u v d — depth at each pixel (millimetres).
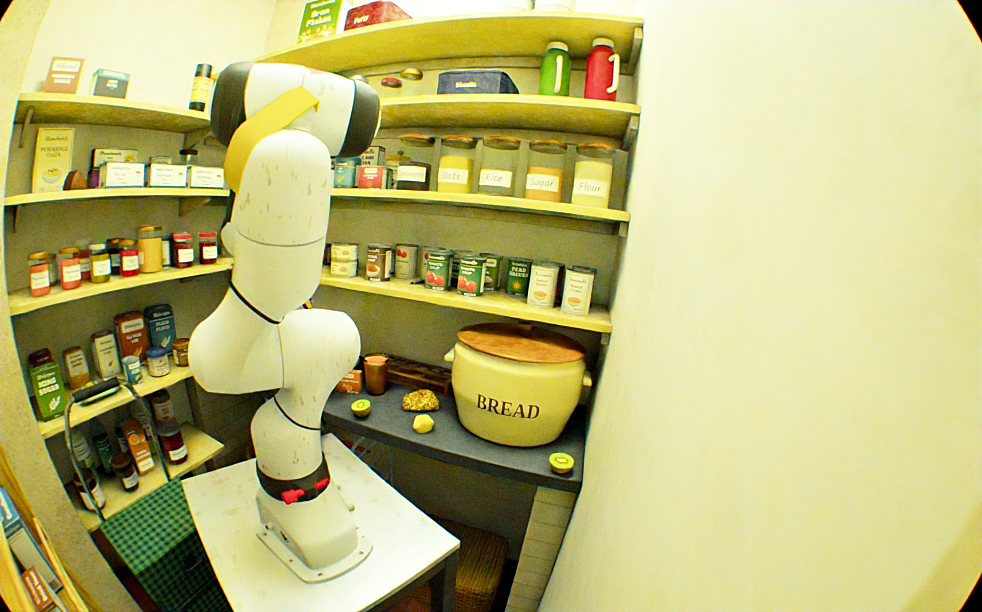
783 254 139
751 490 127
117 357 849
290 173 309
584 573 452
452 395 1157
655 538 231
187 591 590
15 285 469
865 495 58
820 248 107
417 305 1273
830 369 93
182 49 870
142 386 834
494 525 1388
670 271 370
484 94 811
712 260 241
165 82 863
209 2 873
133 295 963
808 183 116
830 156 97
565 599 530
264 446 448
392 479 1365
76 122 560
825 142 99
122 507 687
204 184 988
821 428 91
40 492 277
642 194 640
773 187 150
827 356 96
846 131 83
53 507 300
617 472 443
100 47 534
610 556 344
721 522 144
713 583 126
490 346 869
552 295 940
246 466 638
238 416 1449
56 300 512
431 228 1202
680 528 193
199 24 886
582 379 915
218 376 380
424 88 1109
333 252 1064
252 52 1201
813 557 70
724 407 182
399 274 1145
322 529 459
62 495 333
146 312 973
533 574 919
